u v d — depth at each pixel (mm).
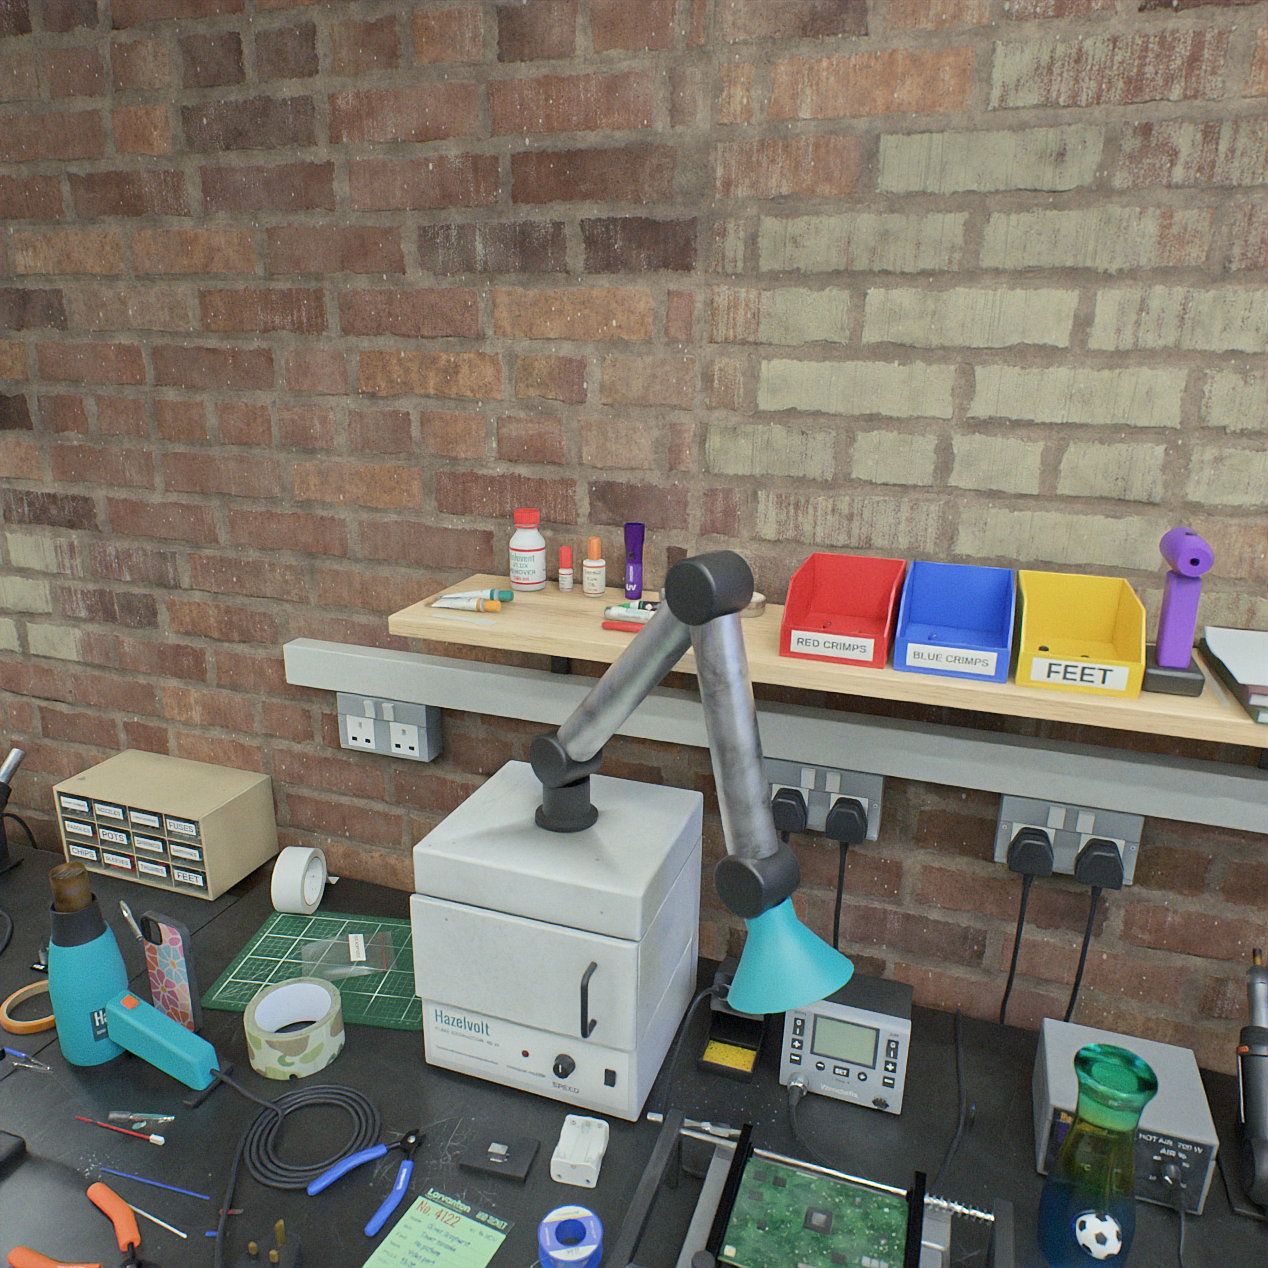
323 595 1413
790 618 1022
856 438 1103
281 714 1507
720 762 900
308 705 1484
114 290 1382
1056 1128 977
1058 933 1192
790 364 1103
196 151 1277
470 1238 928
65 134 1336
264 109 1228
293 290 1287
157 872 1477
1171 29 904
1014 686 926
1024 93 956
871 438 1097
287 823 1569
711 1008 1174
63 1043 1112
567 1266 895
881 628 1084
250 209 1274
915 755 1144
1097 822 1094
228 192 1279
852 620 1112
